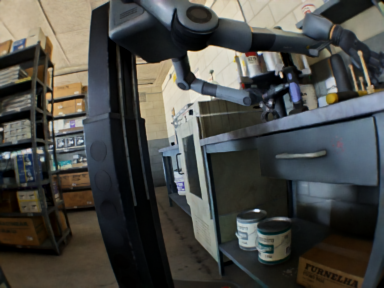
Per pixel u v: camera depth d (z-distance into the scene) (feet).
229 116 4.339
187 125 4.781
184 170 5.579
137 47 2.005
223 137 2.943
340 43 1.279
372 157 0.914
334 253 1.780
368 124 0.928
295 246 3.011
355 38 1.184
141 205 2.108
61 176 10.719
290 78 2.098
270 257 2.683
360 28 2.120
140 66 13.504
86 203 10.989
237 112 4.407
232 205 4.212
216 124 4.249
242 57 3.709
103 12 1.956
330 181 1.287
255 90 3.217
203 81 3.428
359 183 1.021
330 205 3.394
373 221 2.302
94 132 1.886
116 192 1.814
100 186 1.870
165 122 18.562
